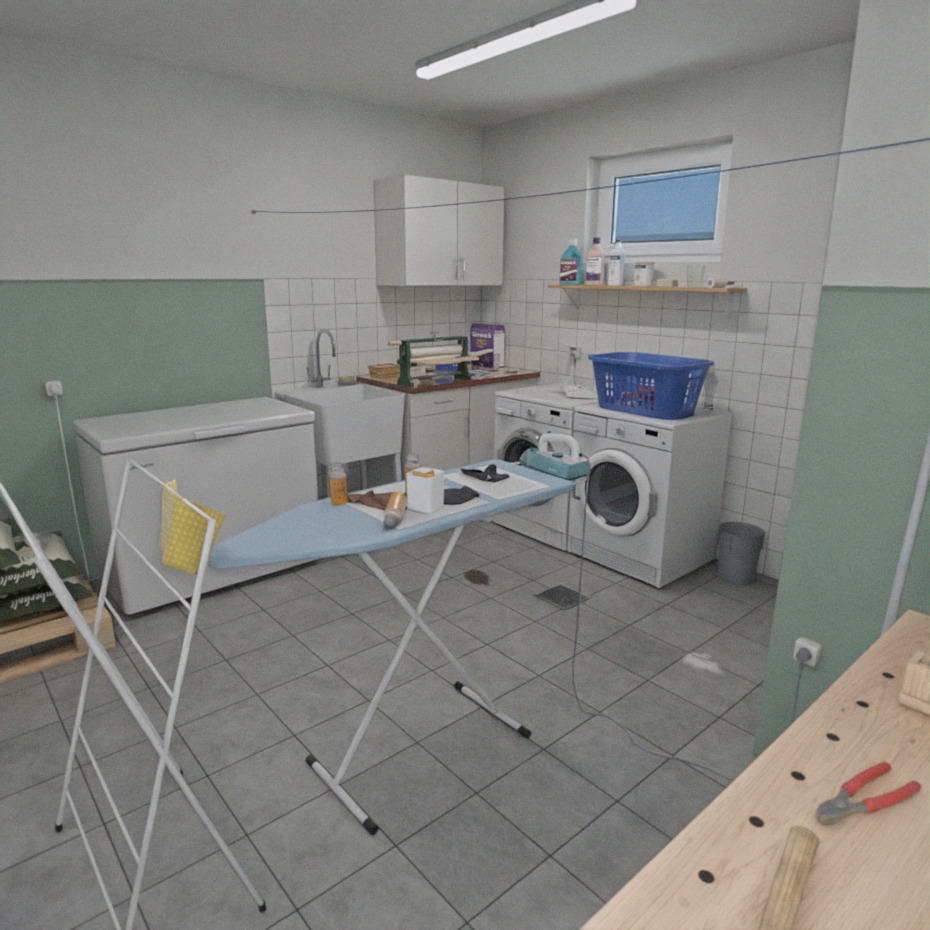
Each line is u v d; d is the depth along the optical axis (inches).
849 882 28.67
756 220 125.28
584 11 92.93
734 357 133.48
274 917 62.74
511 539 154.85
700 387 127.16
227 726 89.77
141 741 86.66
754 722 91.08
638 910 27.45
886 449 66.87
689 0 93.47
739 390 133.83
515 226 172.20
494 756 84.54
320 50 115.67
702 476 131.46
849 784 33.53
